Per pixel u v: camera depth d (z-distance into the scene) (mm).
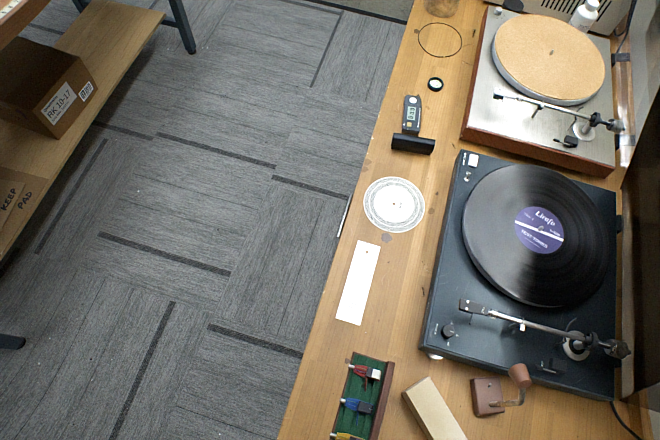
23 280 1671
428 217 929
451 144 1018
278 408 1522
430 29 1187
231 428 1484
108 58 1922
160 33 2299
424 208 937
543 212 835
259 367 1579
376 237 902
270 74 2204
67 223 1789
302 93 2160
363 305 835
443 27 1194
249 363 1584
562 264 789
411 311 837
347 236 900
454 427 702
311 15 2412
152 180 1900
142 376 1543
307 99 2145
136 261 1733
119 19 2037
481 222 819
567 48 1049
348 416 733
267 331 1638
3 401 1485
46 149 1694
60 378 1521
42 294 1651
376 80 2223
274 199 1888
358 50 2310
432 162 993
